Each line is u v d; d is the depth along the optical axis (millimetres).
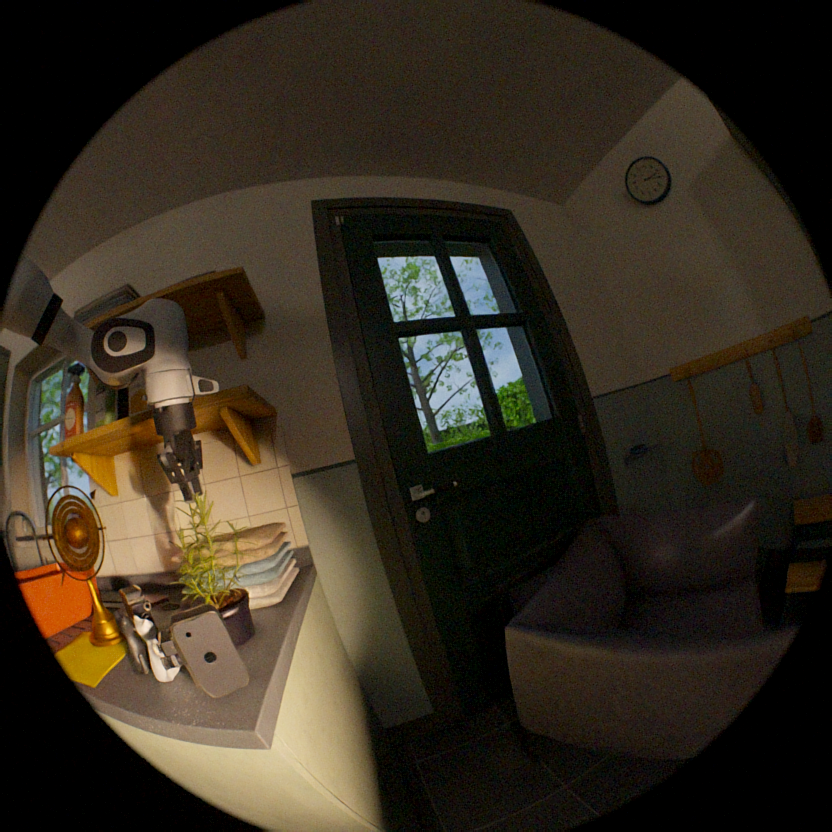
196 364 751
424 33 355
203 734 120
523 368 1413
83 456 448
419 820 254
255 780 123
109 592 473
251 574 487
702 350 949
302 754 182
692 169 572
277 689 241
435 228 1114
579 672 353
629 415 1239
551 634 432
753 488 727
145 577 556
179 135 451
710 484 965
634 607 601
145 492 625
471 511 917
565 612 526
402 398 921
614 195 1099
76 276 578
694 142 450
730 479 870
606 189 1127
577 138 903
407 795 370
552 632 437
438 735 668
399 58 475
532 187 1317
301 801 121
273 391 811
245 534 560
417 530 853
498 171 1180
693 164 548
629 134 766
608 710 285
